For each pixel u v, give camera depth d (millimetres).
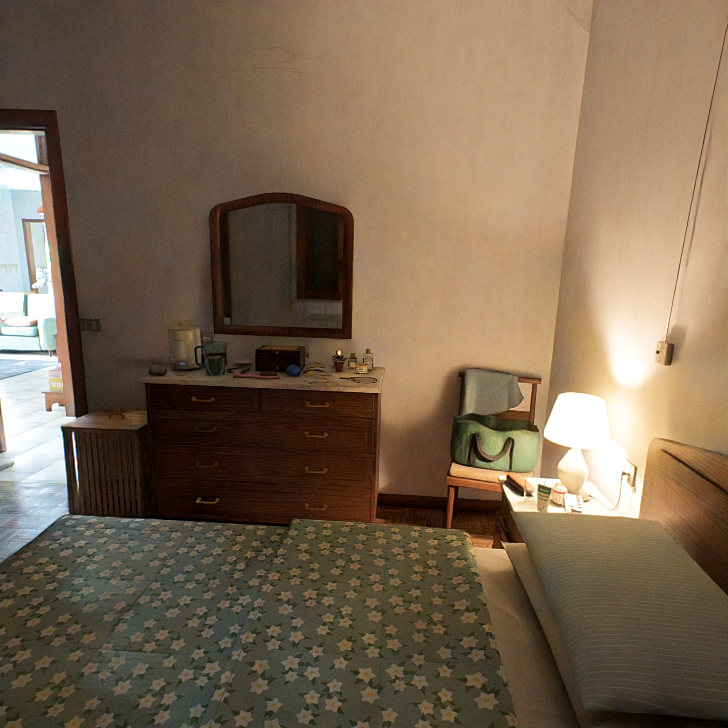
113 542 1508
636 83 1885
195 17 2526
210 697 984
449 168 2573
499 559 1501
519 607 1288
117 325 2892
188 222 2737
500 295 2683
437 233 2643
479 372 2637
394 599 1237
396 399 2849
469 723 910
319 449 2423
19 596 1268
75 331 2905
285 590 1261
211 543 1510
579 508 1696
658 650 907
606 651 911
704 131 1443
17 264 10339
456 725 908
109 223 2773
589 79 2374
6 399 5061
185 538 1534
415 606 1214
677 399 1508
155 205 2733
